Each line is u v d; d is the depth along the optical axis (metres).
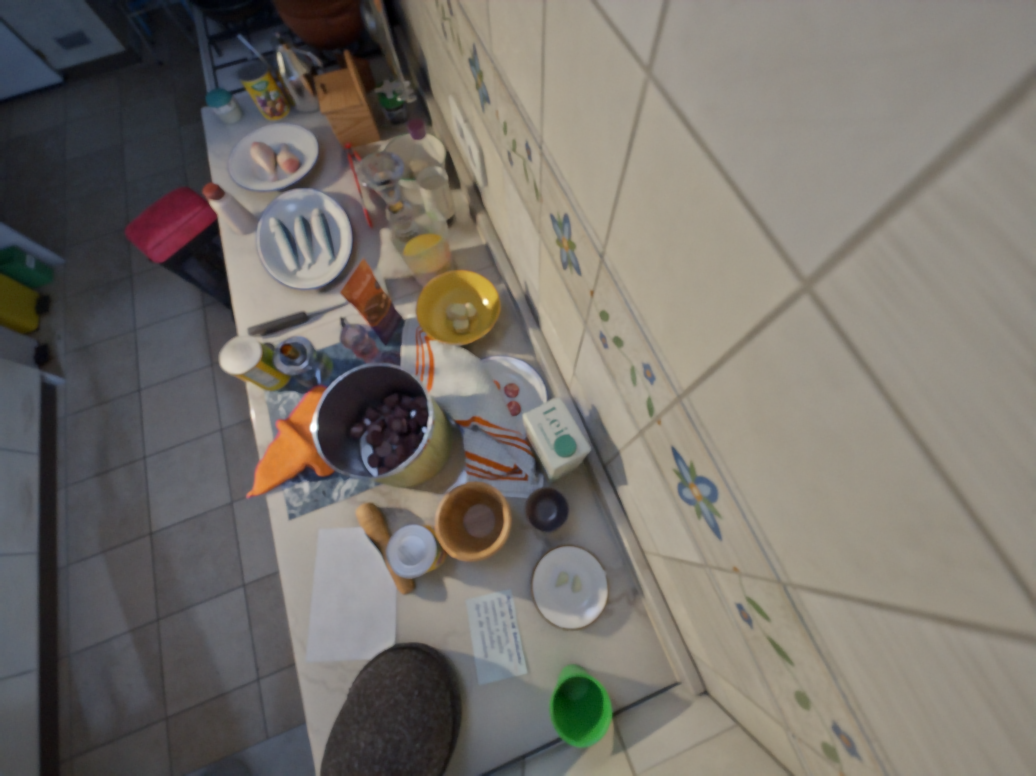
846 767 0.287
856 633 0.224
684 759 0.468
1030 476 0.121
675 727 0.533
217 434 1.719
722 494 0.316
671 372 0.325
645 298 0.319
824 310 0.170
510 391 0.786
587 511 0.719
